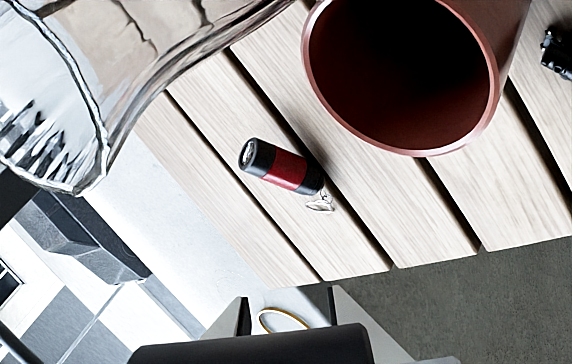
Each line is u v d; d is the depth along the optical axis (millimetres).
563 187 345
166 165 499
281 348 99
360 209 427
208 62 403
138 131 488
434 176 386
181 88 431
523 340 861
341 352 96
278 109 403
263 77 390
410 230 417
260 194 466
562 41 273
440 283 748
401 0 304
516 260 891
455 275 773
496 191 361
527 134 327
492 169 353
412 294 707
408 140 258
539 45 289
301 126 402
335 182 421
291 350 98
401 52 298
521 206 359
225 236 525
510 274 870
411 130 263
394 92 280
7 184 579
